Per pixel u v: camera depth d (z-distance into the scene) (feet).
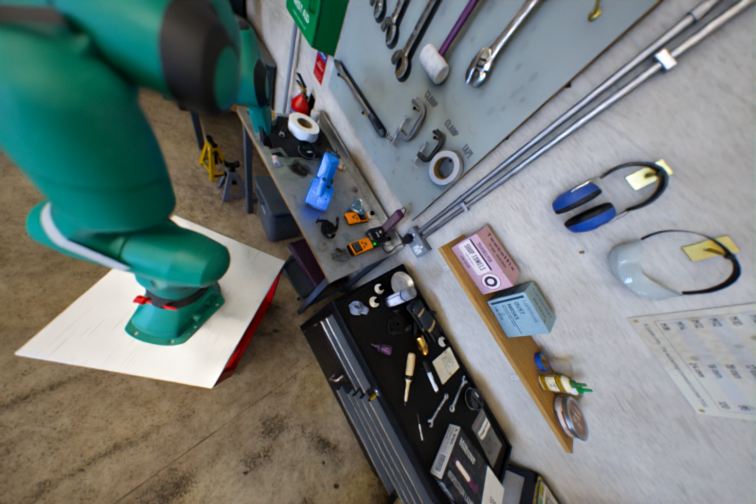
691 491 1.945
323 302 5.346
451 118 2.279
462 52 2.011
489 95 1.970
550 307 2.287
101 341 1.613
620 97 1.477
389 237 3.535
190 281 1.187
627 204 1.651
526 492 2.978
